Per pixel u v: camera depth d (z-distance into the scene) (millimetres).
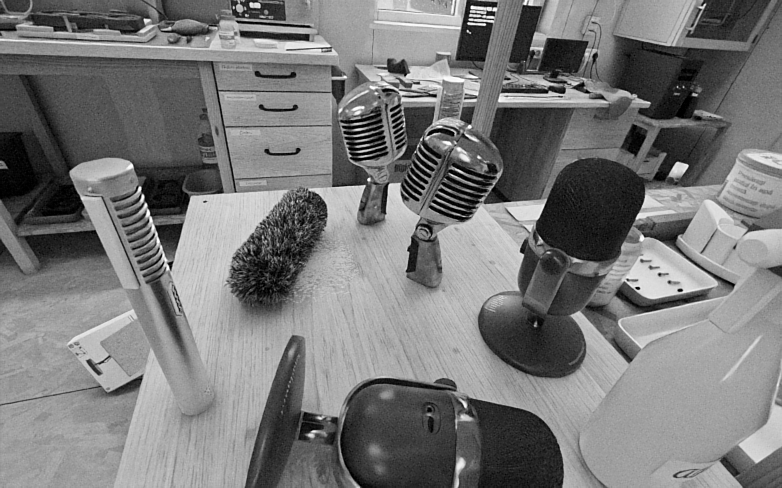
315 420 231
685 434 212
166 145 1945
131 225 185
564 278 299
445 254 483
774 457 259
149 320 220
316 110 1472
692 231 631
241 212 520
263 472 180
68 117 1747
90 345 1092
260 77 1344
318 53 1338
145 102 1803
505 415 240
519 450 221
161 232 1838
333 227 511
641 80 2219
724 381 197
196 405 279
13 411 1084
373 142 435
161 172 1931
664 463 229
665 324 492
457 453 211
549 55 1992
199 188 1763
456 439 216
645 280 570
